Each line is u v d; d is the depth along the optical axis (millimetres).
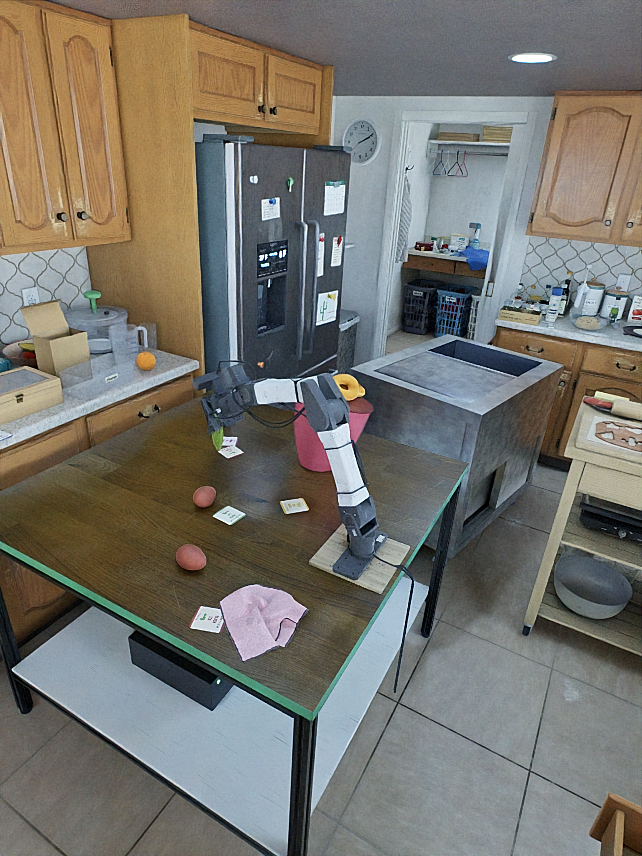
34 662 1725
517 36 1844
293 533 1457
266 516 1520
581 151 3002
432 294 6219
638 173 2926
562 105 2966
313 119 2646
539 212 3211
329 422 1260
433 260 5648
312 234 2534
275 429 2008
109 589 1237
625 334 2975
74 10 1811
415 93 3462
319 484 1684
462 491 2308
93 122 1967
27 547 1351
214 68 2015
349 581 1302
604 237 3094
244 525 1478
